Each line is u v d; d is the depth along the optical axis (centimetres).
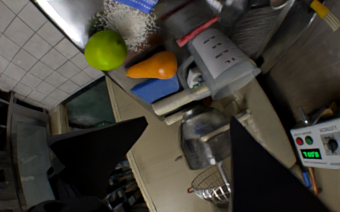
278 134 46.7
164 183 100.2
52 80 109.6
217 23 26.4
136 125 10.6
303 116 22.8
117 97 133.9
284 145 44.3
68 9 11.9
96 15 15.1
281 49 36.9
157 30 22.9
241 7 19.8
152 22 20.8
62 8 11.3
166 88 46.2
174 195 95.4
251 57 53.4
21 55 65.1
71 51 95.7
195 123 55.4
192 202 90.9
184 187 96.7
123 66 28.1
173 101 52.6
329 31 15.6
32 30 57.3
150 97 47.4
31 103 115.0
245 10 19.4
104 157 8.3
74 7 12.2
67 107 164.3
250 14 23.2
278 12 24.3
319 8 12.2
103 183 8.0
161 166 105.6
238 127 5.4
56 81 114.1
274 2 19.4
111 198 224.8
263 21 27.2
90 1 12.7
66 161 6.2
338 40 13.8
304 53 28.5
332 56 17.8
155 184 100.8
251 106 53.3
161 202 94.5
